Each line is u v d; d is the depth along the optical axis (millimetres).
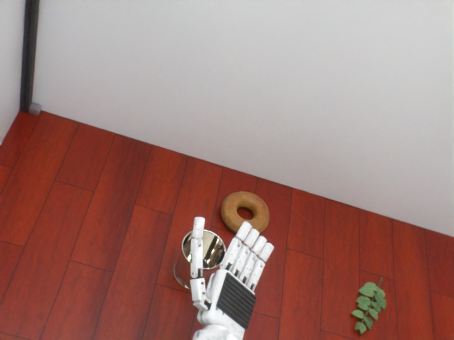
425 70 1130
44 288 1090
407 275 1343
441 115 1199
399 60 1122
